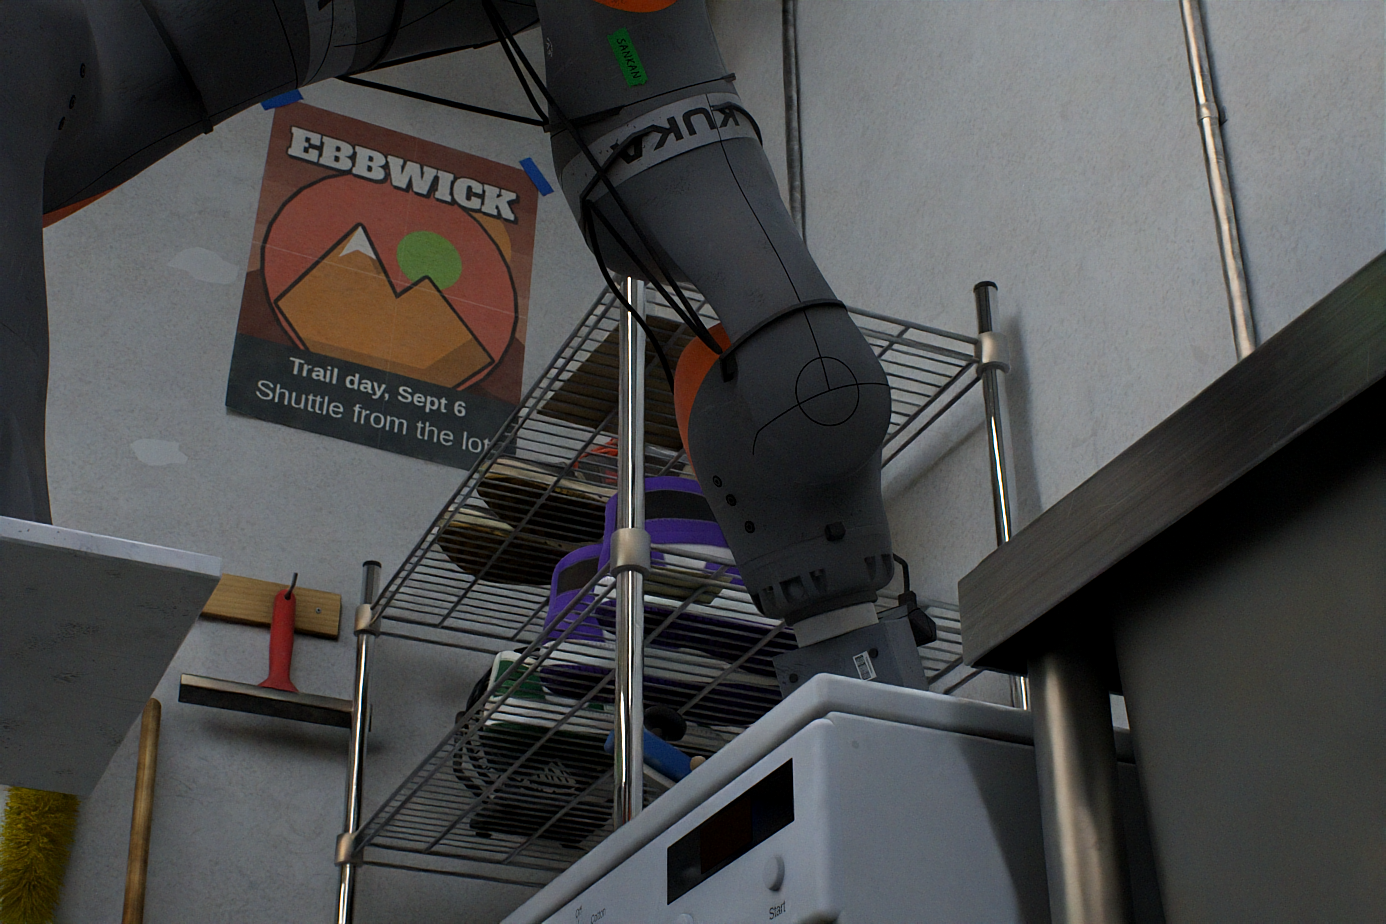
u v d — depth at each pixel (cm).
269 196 294.0
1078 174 204.5
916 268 234.1
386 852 256.4
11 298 106.9
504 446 218.8
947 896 93.8
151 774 243.6
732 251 126.0
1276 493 83.5
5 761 114.9
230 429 274.2
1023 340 208.1
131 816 244.8
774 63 288.8
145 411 270.1
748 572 129.3
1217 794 83.9
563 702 220.5
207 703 249.8
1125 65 200.2
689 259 126.7
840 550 126.6
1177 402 180.7
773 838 96.9
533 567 252.3
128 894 232.6
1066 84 210.3
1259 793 81.6
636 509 176.8
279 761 255.8
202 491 268.3
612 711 222.2
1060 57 212.6
